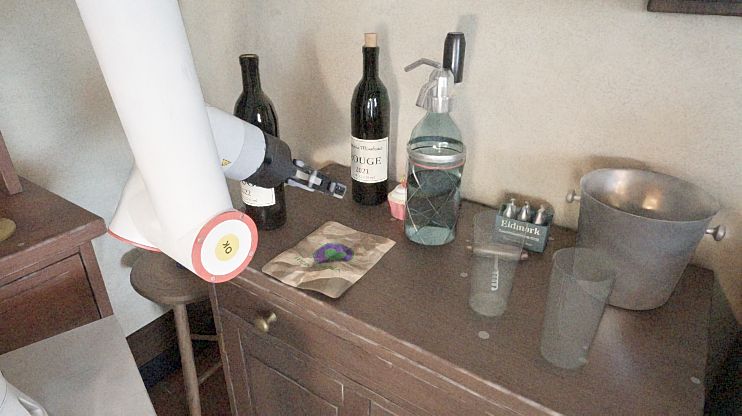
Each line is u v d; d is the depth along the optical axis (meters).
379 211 0.921
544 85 0.808
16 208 0.751
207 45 1.256
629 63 0.725
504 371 0.564
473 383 0.563
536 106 0.829
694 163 0.726
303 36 1.063
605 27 0.725
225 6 1.165
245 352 0.915
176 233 0.480
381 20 0.937
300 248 0.798
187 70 0.419
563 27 0.758
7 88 1.009
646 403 0.524
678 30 0.675
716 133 0.696
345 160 1.132
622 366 0.572
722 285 0.769
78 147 1.160
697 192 0.663
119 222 0.547
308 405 0.847
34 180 1.099
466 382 0.569
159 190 0.453
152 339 1.498
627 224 0.603
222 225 0.487
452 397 0.620
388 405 0.709
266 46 1.138
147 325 1.468
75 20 1.081
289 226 0.867
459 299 0.683
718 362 0.818
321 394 0.815
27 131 1.061
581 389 0.541
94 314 0.777
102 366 0.518
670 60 0.694
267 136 0.651
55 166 1.129
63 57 1.081
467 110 0.906
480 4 0.817
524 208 0.786
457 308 0.665
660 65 0.703
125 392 0.488
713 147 0.705
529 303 0.676
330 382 0.775
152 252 1.297
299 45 1.079
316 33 1.039
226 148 0.588
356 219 0.892
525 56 0.808
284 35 1.093
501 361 0.578
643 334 0.622
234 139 0.593
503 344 0.604
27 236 0.676
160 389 1.530
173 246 0.492
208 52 1.265
